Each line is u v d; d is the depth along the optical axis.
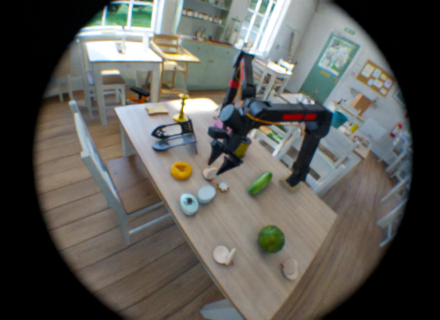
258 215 0.686
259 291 0.479
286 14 3.479
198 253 0.518
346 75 3.941
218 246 0.540
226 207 0.668
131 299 0.855
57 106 1.771
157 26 2.305
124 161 1.020
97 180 0.554
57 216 1.014
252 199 0.737
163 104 1.075
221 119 0.514
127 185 0.914
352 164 1.615
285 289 0.501
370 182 2.740
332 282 1.269
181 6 2.070
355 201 2.195
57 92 1.756
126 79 2.411
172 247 1.160
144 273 0.986
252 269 0.524
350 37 3.547
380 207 2.290
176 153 0.798
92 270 0.885
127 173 0.968
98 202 1.206
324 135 0.590
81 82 2.080
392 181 3.135
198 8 2.380
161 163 0.728
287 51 4.538
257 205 0.721
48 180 1.158
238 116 0.502
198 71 2.868
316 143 0.640
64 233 0.961
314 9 3.884
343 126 1.982
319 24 3.999
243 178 0.813
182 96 0.890
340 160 1.465
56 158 1.321
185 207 0.586
